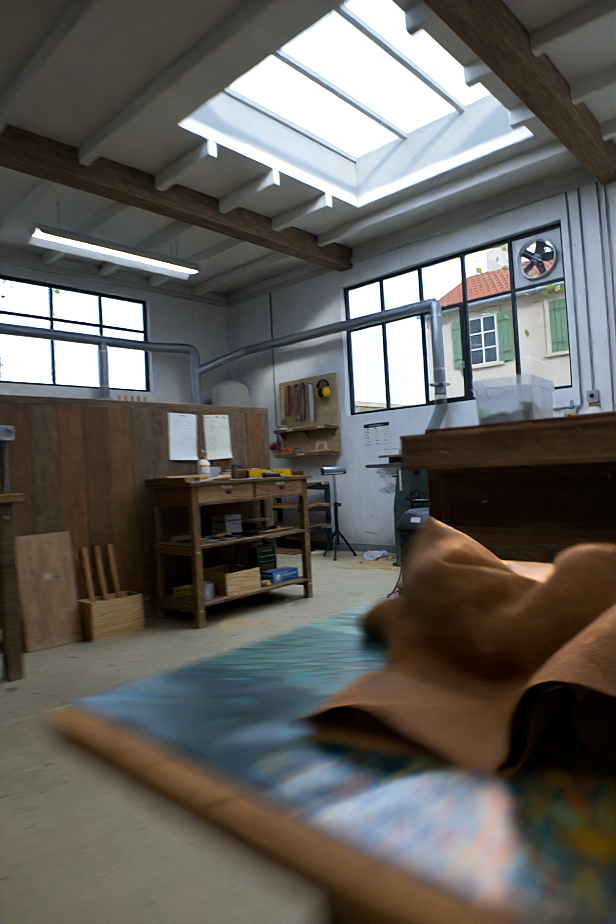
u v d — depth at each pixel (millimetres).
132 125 3377
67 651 2891
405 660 392
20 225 4837
